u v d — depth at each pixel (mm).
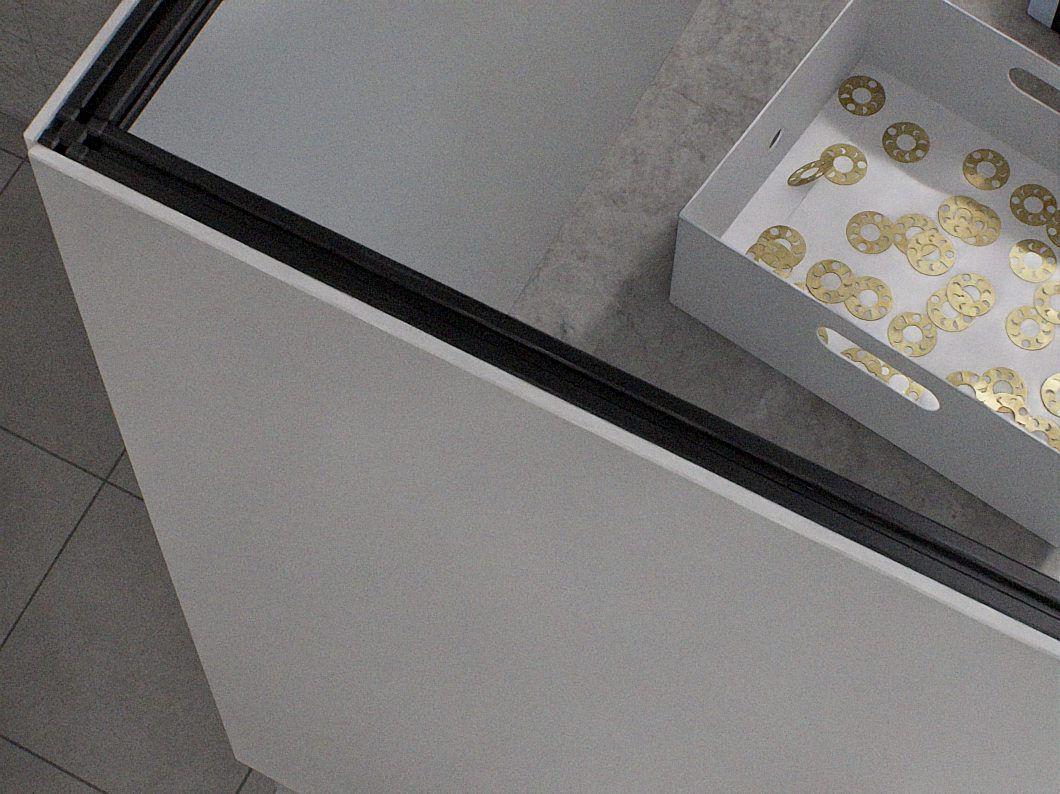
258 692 1358
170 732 2454
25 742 2445
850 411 1642
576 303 1685
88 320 987
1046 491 1555
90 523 2555
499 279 1615
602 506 877
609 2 1553
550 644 1034
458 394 857
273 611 1205
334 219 1239
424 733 1254
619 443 824
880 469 1632
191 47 969
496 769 1243
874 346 1550
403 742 1290
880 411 1615
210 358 952
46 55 2595
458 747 1244
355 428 935
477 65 1348
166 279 905
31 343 2649
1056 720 835
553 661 1051
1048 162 1729
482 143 1429
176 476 1101
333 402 924
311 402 936
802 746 985
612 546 904
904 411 1593
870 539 810
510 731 1173
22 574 2528
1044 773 881
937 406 1650
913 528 811
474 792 1305
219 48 997
